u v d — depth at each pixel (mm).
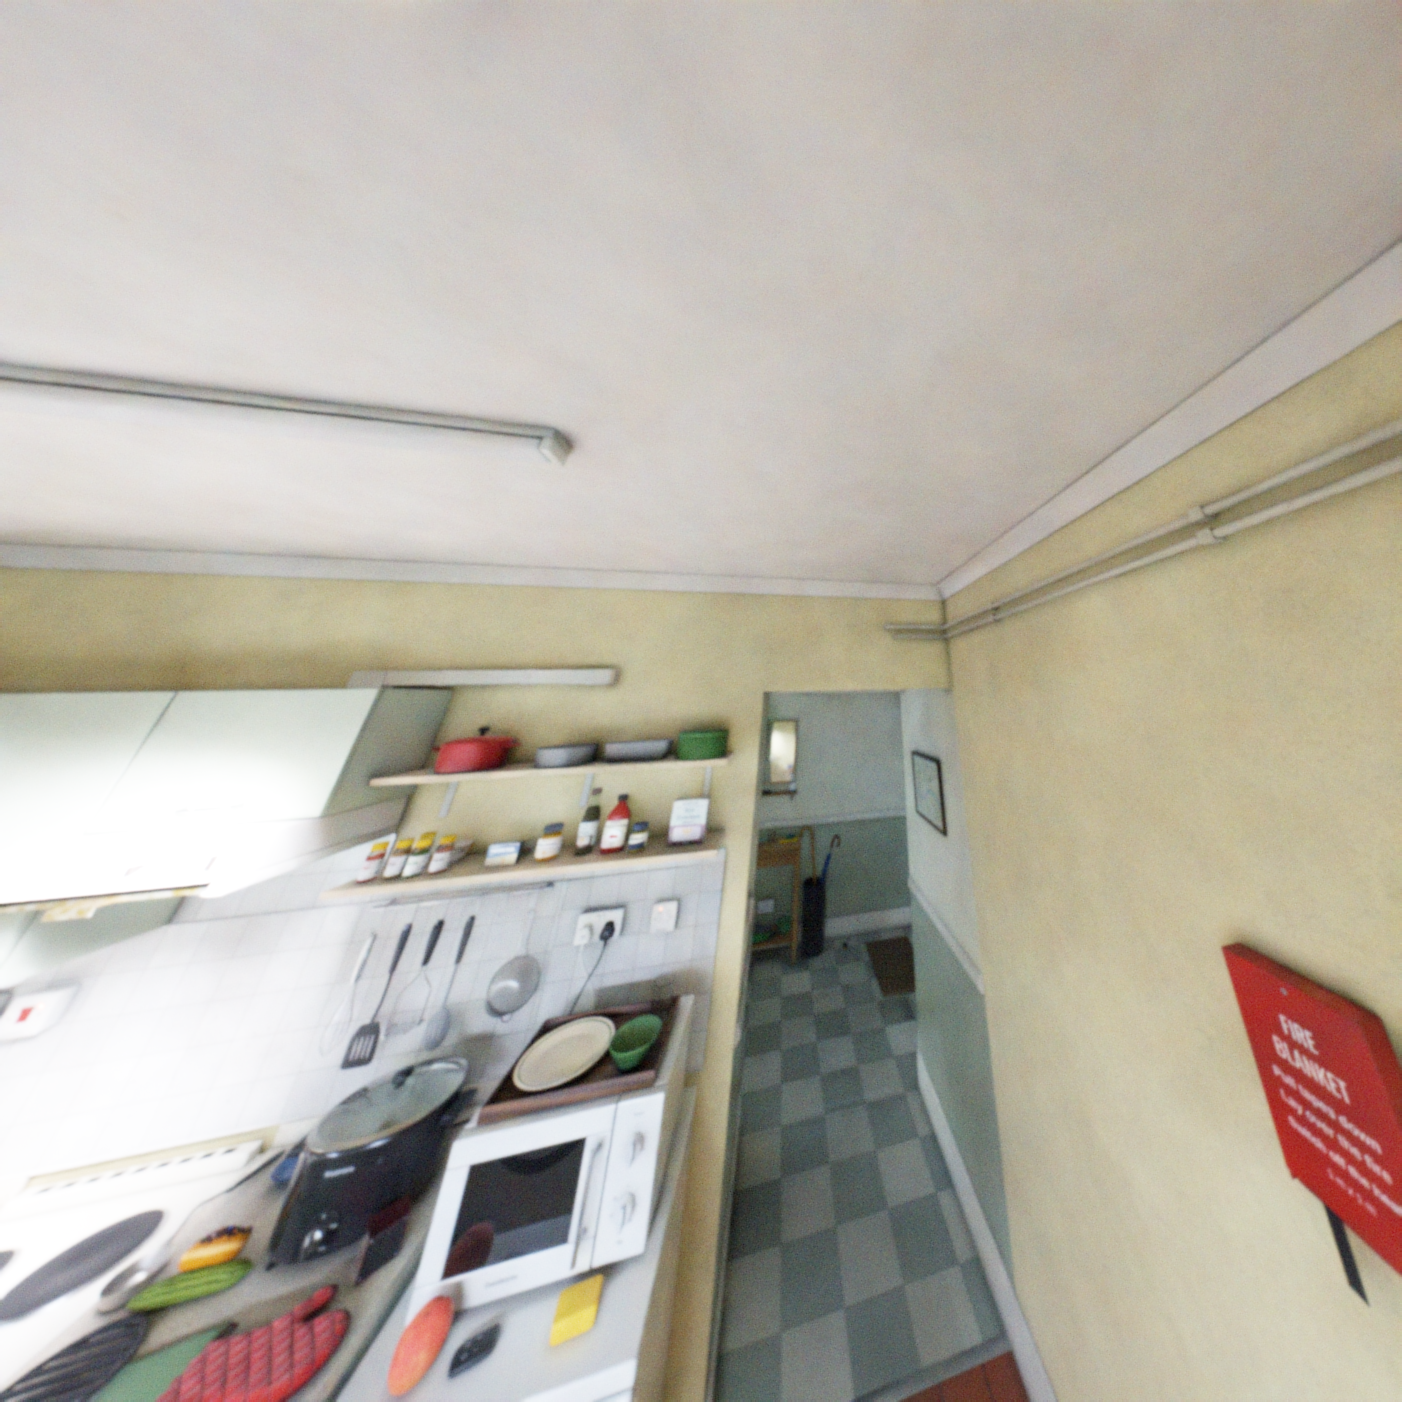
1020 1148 1274
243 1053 1099
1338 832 605
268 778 1116
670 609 1850
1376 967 559
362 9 341
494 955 1279
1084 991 1062
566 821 1460
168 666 1384
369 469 995
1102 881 1028
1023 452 989
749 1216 1558
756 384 756
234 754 1120
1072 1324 1030
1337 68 386
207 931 1168
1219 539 783
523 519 1283
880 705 4244
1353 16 356
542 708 1582
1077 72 385
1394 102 409
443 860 1229
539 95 391
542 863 1275
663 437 901
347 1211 853
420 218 487
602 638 1734
